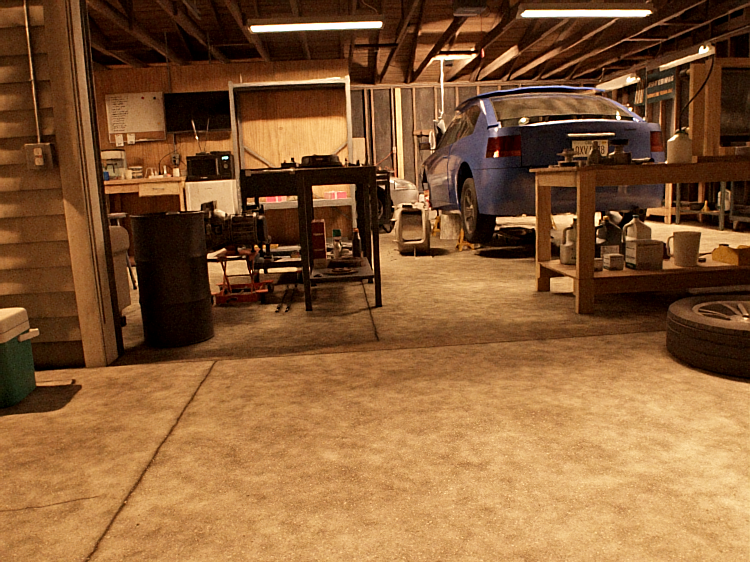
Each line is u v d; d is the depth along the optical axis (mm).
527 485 1440
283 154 6358
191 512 1383
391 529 1285
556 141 4632
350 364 2469
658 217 8930
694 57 7033
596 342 2609
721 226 6763
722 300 2486
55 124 2389
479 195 5077
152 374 2444
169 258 2782
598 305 3317
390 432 1788
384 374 2323
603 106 10780
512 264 4950
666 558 1128
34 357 2571
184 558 1207
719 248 3420
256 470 1582
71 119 2390
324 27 5154
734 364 2056
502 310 3310
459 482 1472
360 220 5159
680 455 1539
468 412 1910
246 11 8266
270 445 1733
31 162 2369
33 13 2320
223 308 3710
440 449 1659
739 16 6872
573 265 3536
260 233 3733
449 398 2039
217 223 3655
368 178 3589
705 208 7204
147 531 1308
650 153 4737
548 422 1800
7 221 2457
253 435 1807
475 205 5232
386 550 1211
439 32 9159
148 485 1518
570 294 3648
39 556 1219
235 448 1721
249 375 2383
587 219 3057
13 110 2384
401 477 1512
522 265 4872
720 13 6364
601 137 4648
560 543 1201
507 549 1193
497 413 1890
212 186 5846
